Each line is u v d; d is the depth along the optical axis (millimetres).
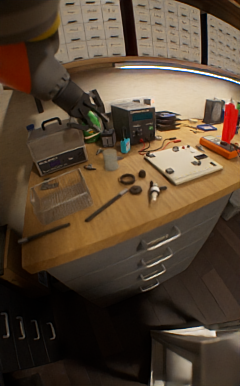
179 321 783
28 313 606
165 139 576
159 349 585
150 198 355
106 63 383
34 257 274
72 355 678
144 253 446
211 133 637
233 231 1176
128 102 593
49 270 323
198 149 514
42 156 433
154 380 460
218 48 380
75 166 502
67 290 993
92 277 430
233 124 494
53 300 954
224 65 452
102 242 298
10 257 684
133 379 553
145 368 599
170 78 614
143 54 377
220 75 493
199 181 382
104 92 584
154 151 519
